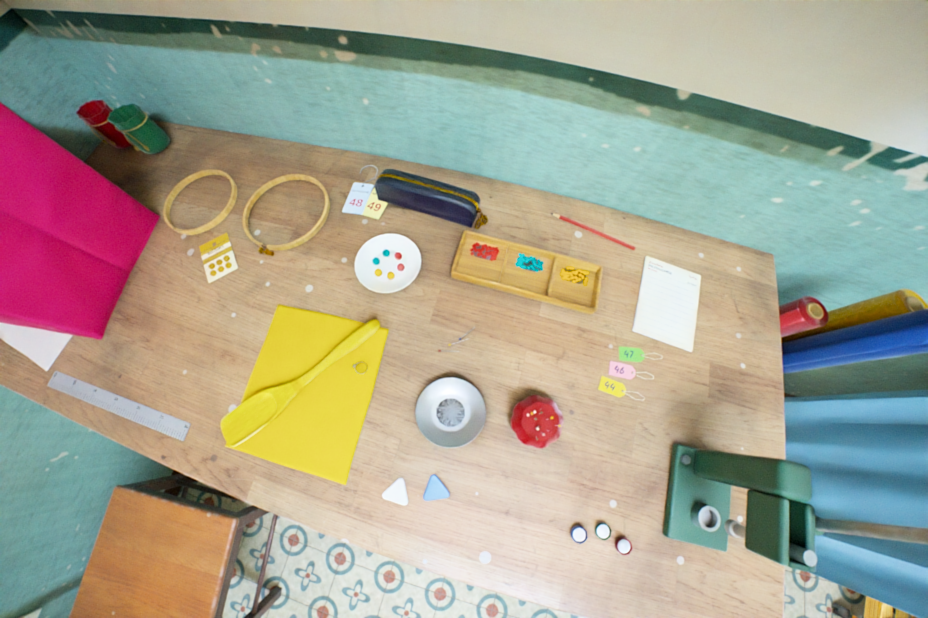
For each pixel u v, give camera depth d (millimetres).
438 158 598
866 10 239
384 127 559
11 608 693
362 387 476
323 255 554
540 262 531
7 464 643
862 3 236
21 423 656
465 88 445
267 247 552
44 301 418
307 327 509
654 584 380
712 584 377
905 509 592
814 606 1012
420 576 1097
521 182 596
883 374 817
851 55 269
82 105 596
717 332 495
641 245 551
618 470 431
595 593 380
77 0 443
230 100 583
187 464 441
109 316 520
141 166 645
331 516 418
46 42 539
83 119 587
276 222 581
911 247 432
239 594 1076
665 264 535
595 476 429
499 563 396
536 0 318
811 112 326
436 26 373
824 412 821
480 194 591
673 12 290
